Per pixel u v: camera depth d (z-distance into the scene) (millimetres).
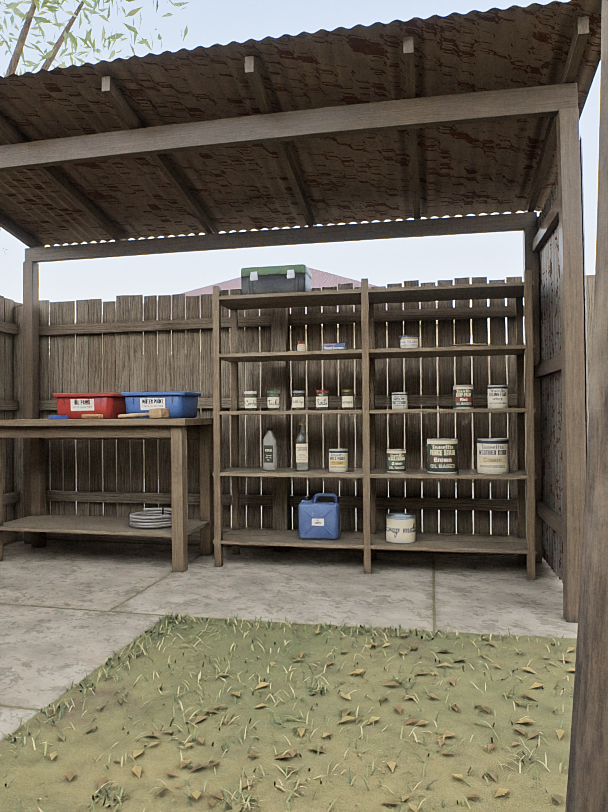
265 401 4214
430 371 4039
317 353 3580
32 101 3023
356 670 2147
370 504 3526
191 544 4340
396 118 2820
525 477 3344
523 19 2443
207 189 3802
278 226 4228
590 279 3729
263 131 2948
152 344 4434
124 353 4478
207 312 4352
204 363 4354
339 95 2939
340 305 4161
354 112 2860
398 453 3568
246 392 3807
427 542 3573
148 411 3783
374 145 3321
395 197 3839
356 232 3950
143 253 4250
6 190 3860
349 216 4086
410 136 3094
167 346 4411
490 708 1855
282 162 3351
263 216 4098
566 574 2648
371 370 3855
